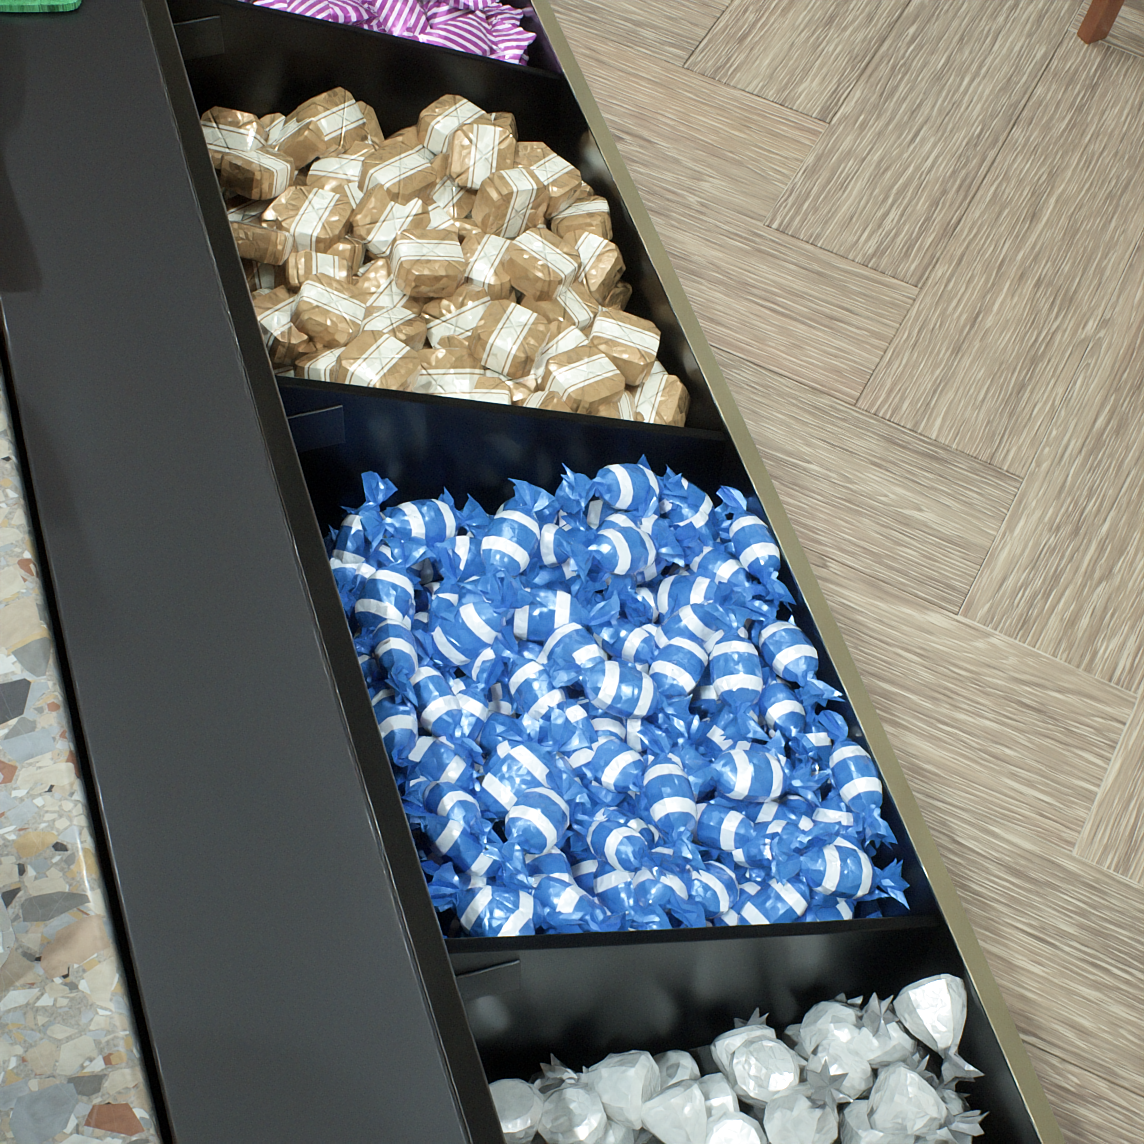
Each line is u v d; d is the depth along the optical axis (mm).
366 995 539
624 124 2076
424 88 872
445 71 868
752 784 675
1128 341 1937
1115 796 1654
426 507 725
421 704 680
